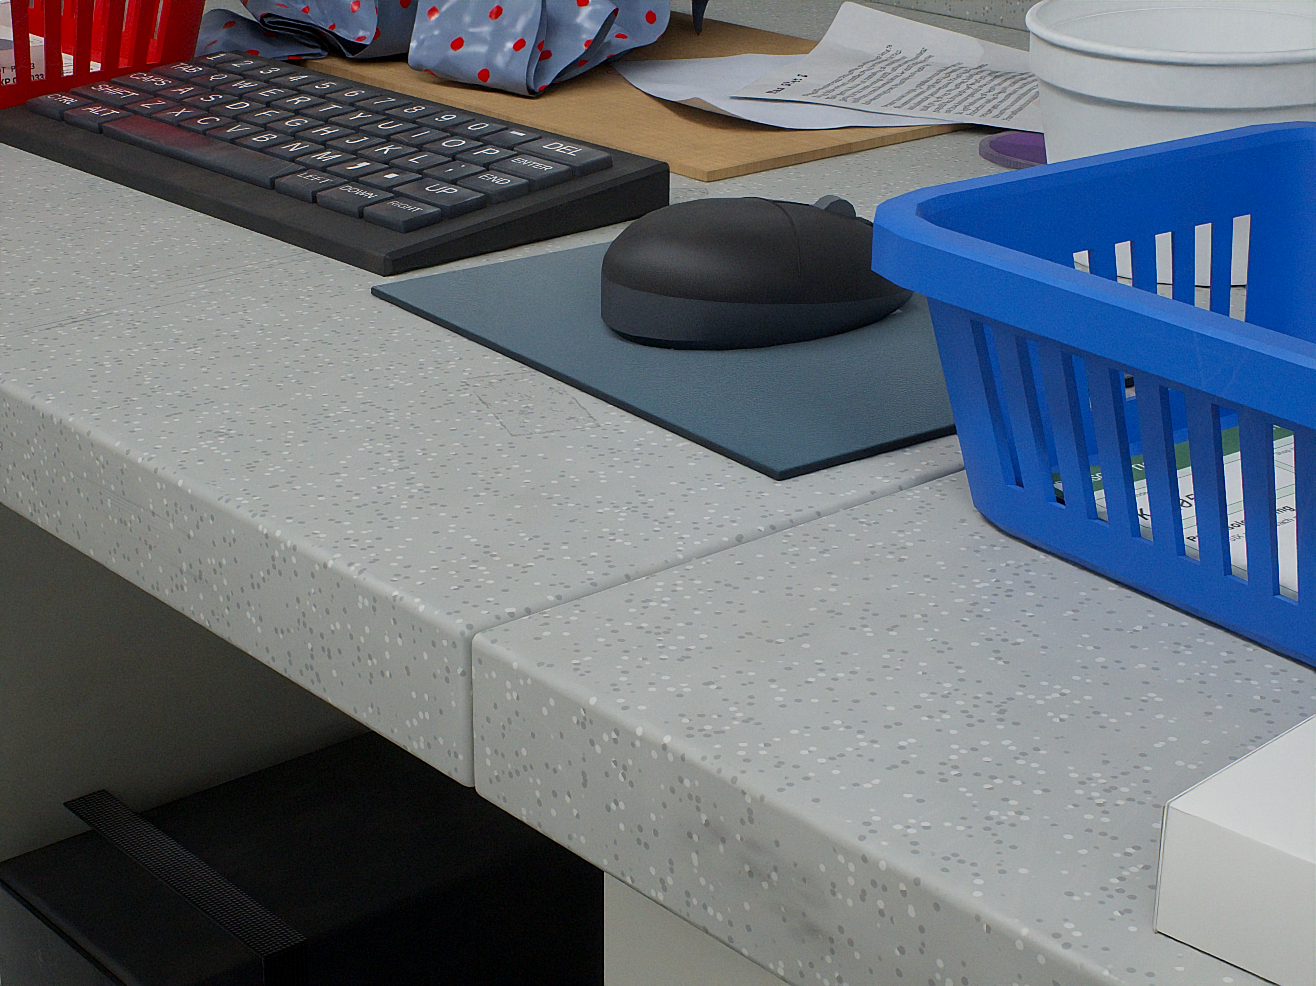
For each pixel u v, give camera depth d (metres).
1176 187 0.619
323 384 0.671
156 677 1.325
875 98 1.003
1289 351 0.462
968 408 0.561
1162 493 0.518
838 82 1.031
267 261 0.785
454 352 0.698
